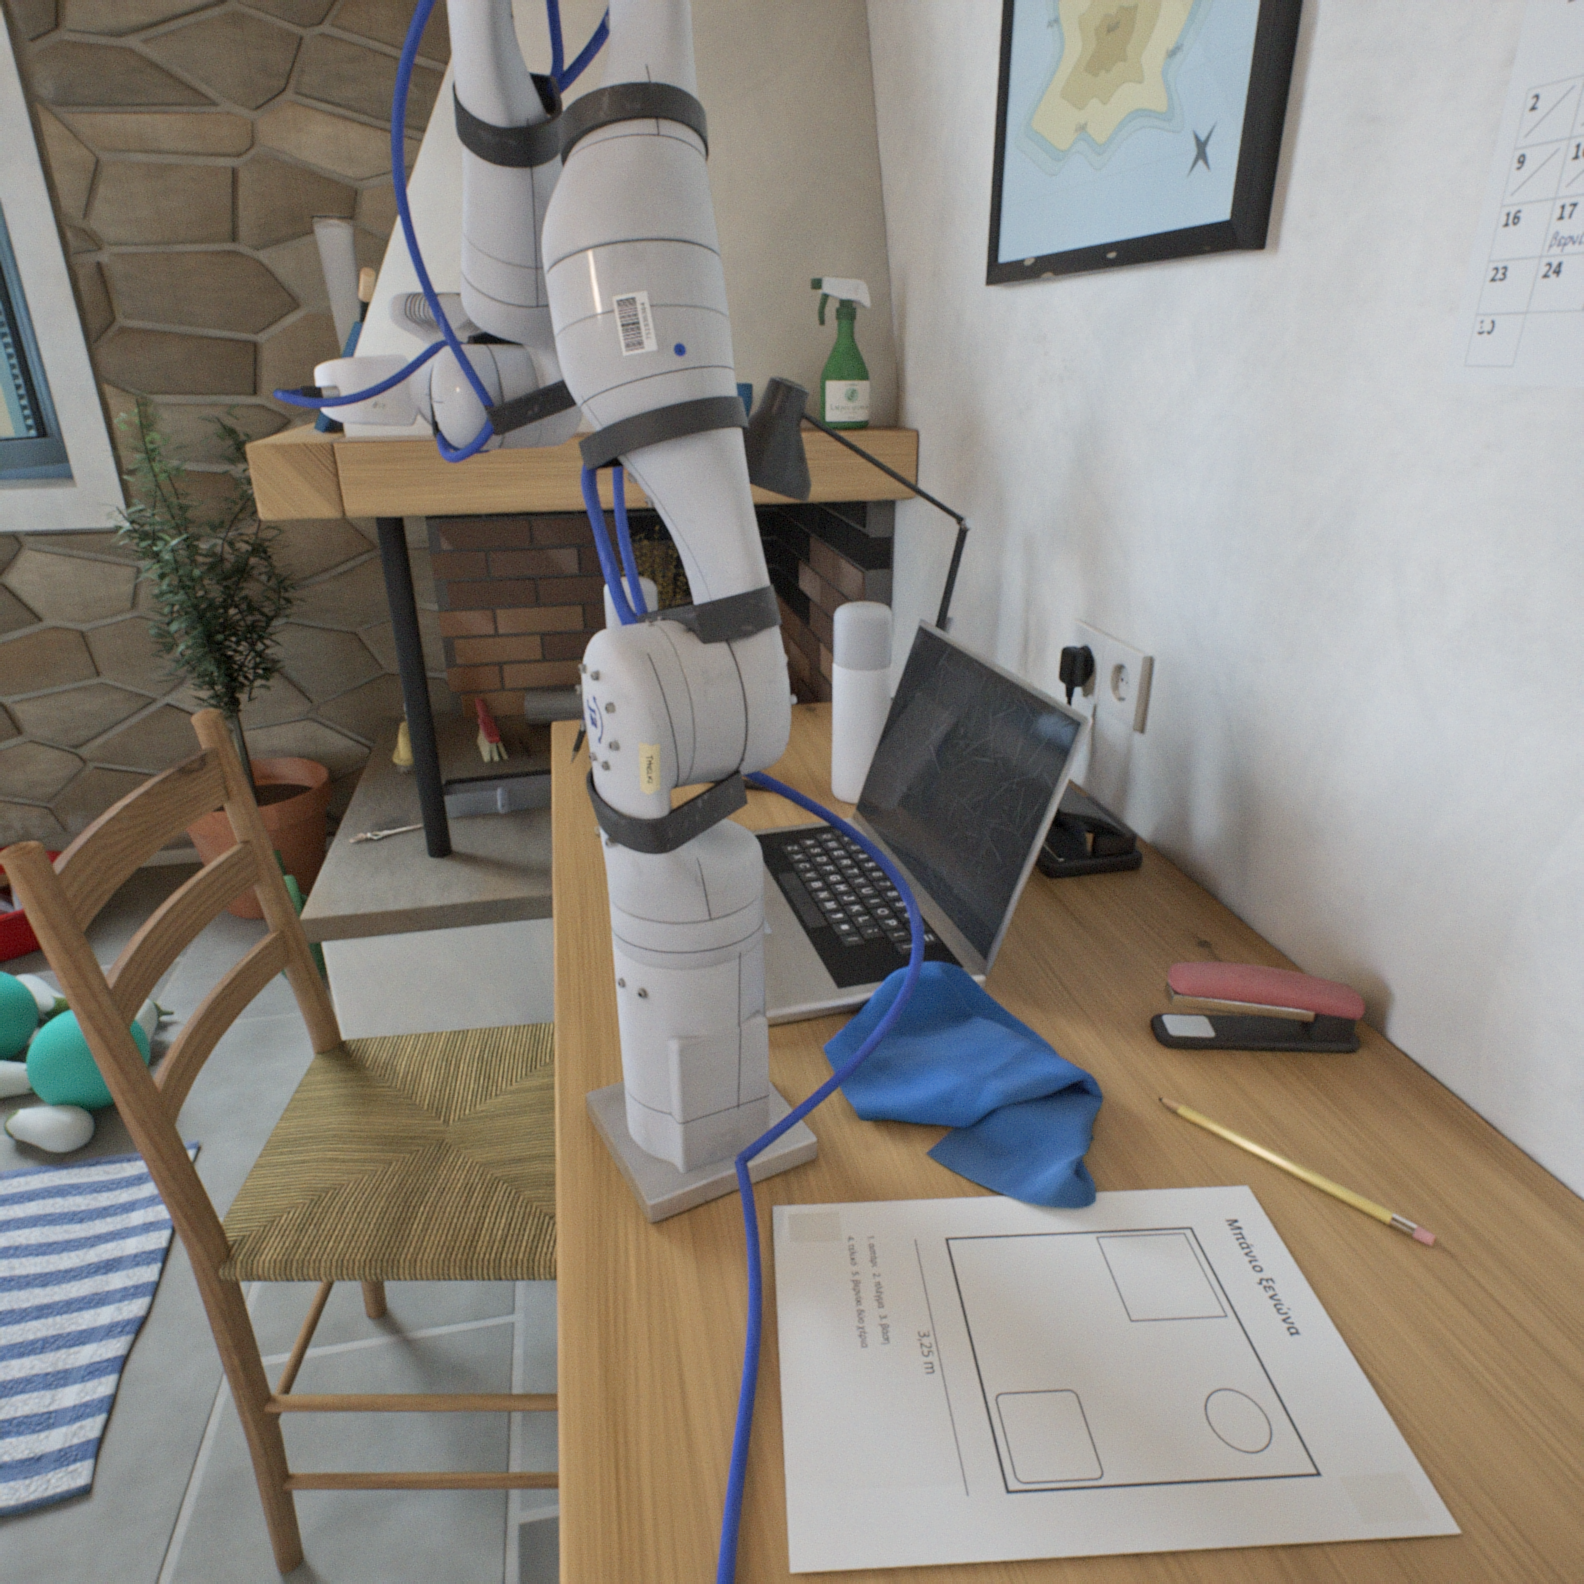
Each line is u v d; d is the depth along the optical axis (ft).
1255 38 2.685
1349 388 2.572
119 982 3.008
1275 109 2.693
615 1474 1.617
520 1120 3.815
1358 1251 2.008
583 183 1.665
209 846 7.811
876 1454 1.643
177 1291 4.938
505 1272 3.225
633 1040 2.082
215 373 7.719
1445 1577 1.476
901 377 5.844
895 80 5.525
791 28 5.791
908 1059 2.526
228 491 8.044
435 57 7.295
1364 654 2.599
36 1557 3.851
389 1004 6.160
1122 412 3.607
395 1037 4.280
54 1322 4.759
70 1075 5.774
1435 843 2.432
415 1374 4.531
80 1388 4.450
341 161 7.391
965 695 3.147
